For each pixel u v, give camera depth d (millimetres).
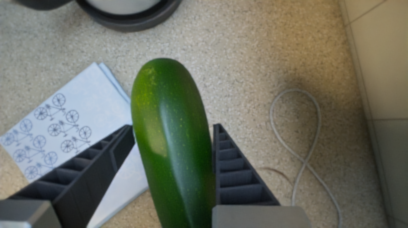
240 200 85
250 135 337
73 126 317
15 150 310
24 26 333
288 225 62
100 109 317
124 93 325
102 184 112
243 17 343
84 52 334
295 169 337
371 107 327
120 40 336
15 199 82
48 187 90
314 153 338
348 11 332
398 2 254
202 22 341
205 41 340
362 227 336
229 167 102
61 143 316
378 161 334
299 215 64
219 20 341
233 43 341
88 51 335
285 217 64
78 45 334
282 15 344
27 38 333
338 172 338
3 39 332
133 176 318
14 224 66
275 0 345
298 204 335
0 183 324
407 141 280
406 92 268
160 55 337
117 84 324
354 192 338
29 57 332
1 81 330
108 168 118
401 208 309
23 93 330
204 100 337
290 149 334
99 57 335
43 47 333
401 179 300
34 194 91
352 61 353
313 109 341
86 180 98
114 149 121
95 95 317
